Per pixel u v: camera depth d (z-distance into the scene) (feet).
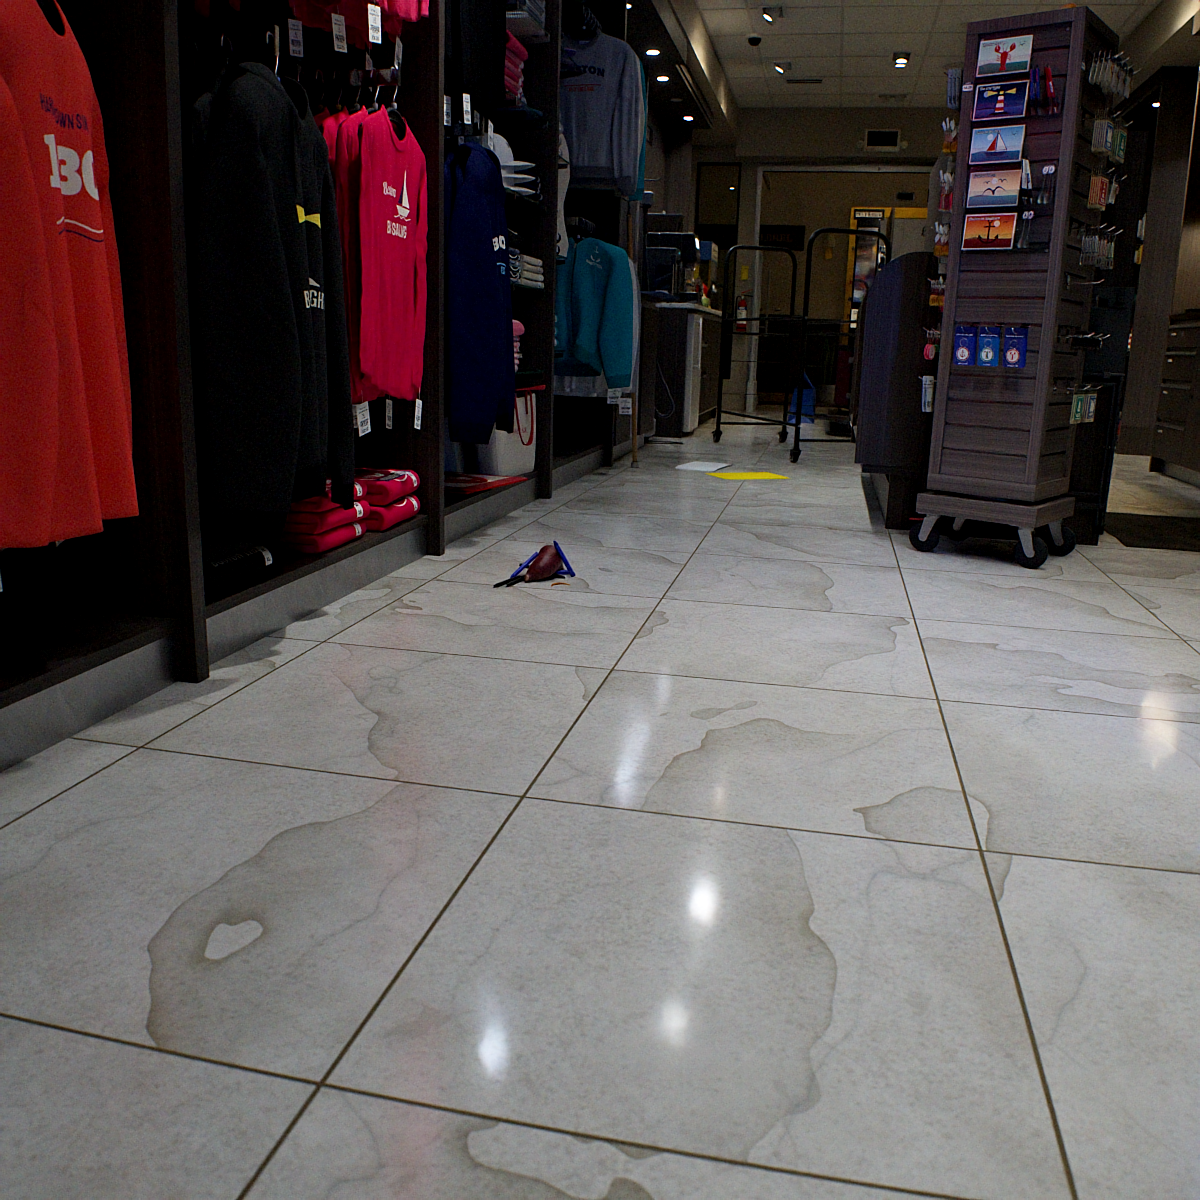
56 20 4.735
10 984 3.260
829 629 7.821
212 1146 2.635
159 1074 2.891
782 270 41.740
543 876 4.086
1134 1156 2.669
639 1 17.642
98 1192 2.463
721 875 4.132
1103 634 7.897
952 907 3.924
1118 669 7.008
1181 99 21.550
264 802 4.650
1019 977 3.478
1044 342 9.765
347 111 8.096
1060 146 9.400
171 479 5.918
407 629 7.494
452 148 9.954
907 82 27.758
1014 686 6.590
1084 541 11.692
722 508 13.502
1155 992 3.395
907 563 10.353
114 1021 3.110
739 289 33.819
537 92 12.703
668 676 6.606
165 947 3.510
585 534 11.392
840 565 10.158
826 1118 2.810
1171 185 21.979
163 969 3.385
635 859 4.243
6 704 4.826
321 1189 2.514
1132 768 5.301
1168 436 18.918
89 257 4.870
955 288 10.230
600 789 4.904
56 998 3.203
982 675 6.800
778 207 41.218
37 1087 2.809
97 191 4.922
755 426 27.739
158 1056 2.965
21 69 4.135
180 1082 2.864
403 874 4.065
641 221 22.662
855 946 3.652
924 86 28.084
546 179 12.924
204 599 6.194
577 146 15.519
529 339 13.435
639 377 19.721
